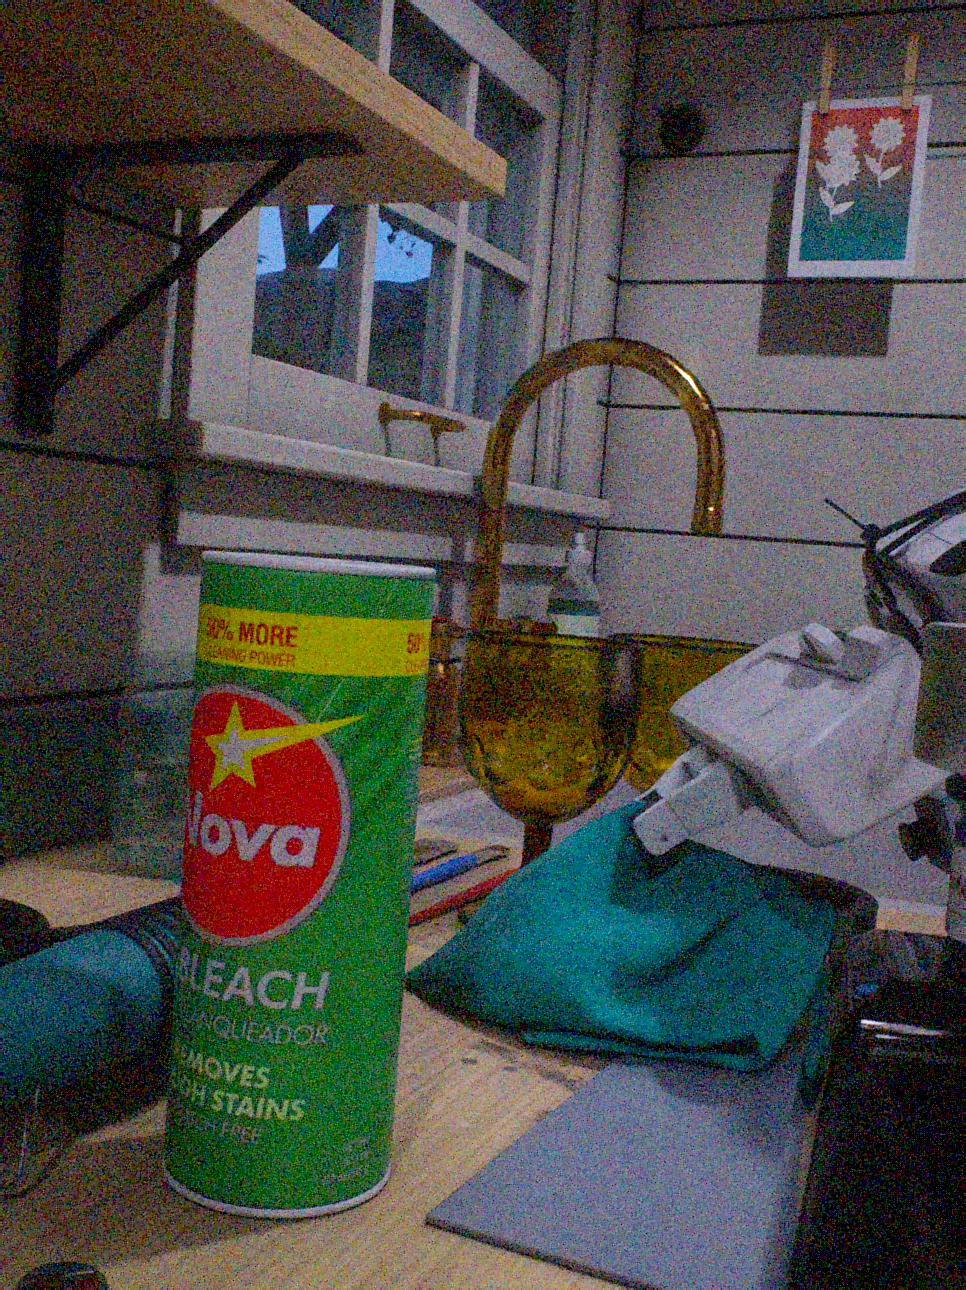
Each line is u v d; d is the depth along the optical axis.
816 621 1.547
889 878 1.369
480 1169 0.428
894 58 1.495
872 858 1.375
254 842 0.379
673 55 1.590
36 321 0.762
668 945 0.545
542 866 0.586
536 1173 0.422
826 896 0.638
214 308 0.897
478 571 1.226
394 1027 0.405
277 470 0.964
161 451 0.874
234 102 0.644
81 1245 0.365
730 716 0.598
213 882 0.385
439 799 1.049
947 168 1.477
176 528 0.891
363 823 0.384
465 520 1.279
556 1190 0.412
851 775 0.498
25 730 0.769
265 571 0.375
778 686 0.596
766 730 0.546
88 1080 0.473
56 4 0.538
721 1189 0.421
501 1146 0.446
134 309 0.740
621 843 0.593
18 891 0.702
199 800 0.390
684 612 1.606
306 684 0.375
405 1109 0.469
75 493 0.817
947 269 1.481
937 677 0.212
